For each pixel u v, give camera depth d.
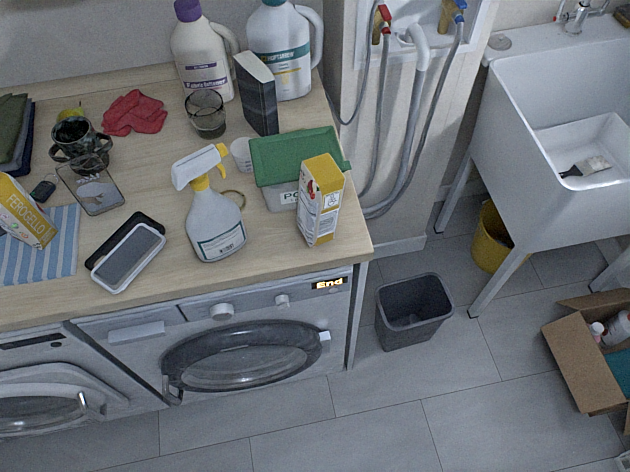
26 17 1.105
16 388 1.130
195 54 1.050
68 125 1.037
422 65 1.099
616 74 1.461
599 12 1.326
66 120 1.026
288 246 0.968
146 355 1.218
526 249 1.366
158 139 1.130
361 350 1.785
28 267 0.957
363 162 1.450
